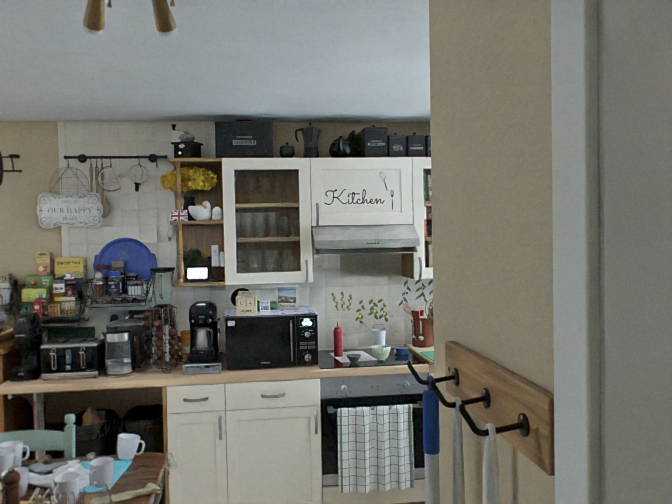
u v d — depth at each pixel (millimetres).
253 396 3300
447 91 1047
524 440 733
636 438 594
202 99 3207
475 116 918
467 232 965
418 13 2005
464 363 939
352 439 3348
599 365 595
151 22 2039
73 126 3720
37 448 2638
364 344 3995
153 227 3799
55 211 3664
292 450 3342
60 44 2250
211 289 3857
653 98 585
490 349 882
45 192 3718
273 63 2558
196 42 2259
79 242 3745
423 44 2339
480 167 903
